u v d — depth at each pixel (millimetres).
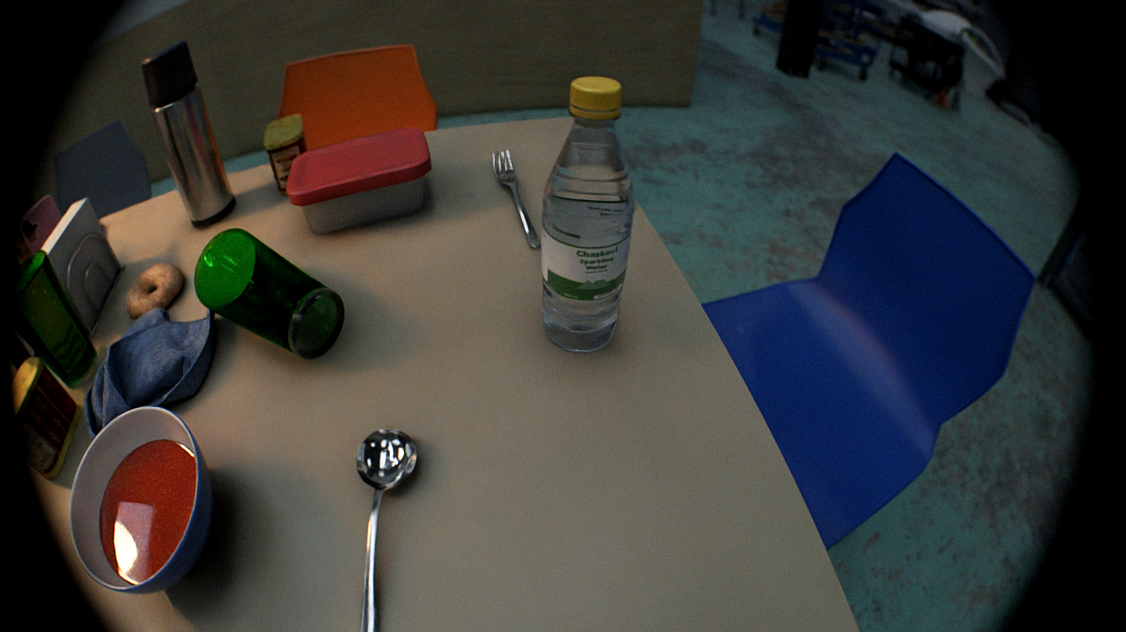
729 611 260
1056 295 1698
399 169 486
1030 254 1964
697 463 339
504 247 505
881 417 688
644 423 363
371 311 437
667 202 1929
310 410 359
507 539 298
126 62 1609
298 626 239
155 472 263
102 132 865
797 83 3455
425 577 276
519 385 385
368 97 997
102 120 1770
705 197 1974
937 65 3758
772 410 714
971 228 544
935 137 3121
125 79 1678
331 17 1926
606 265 341
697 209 1904
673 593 272
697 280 1601
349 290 457
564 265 343
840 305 813
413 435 350
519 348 411
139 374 332
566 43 2323
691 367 401
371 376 386
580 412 369
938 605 790
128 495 244
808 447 662
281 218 549
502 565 285
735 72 3429
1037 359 1360
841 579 895
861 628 798
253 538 278
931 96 4393
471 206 558
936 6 8577
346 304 443
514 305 446
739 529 301
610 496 321
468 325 428
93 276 414
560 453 344
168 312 430
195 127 452
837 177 2237
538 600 269
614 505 317
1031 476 993
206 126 472
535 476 331
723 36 4498
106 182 955
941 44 3561
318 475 320
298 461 327
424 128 1034
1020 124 5274
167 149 444
